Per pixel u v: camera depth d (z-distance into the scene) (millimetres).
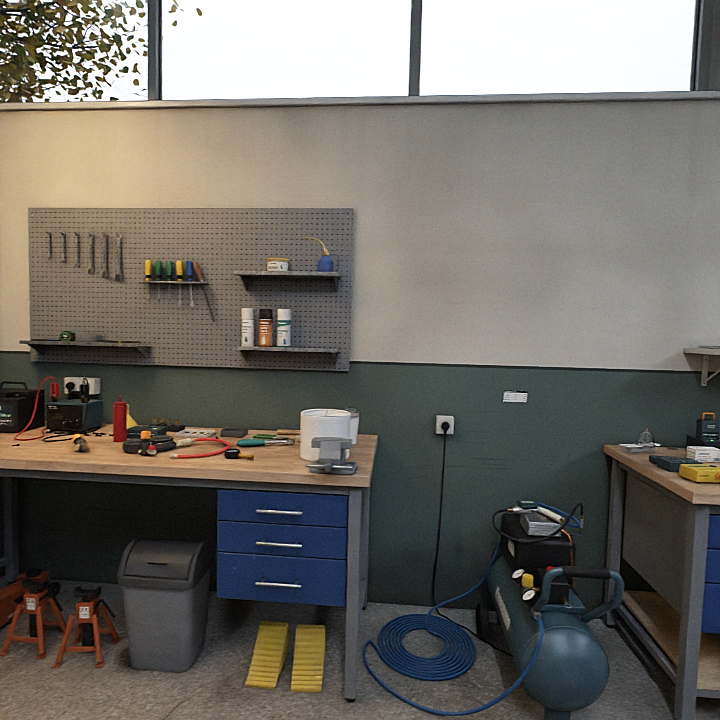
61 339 2381
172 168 2389
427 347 2333
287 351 2371
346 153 2311
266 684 1839
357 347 2363
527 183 2247
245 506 1767
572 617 1686
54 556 2571
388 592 2423
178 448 2007
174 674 1893
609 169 2212
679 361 2236
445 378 2335
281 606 2379
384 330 2346
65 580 2573
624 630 2252
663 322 2232
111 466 1760
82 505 2539
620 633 2228
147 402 2474
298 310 2354
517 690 1852
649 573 1991
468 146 2260
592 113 2204
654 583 1951
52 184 2448
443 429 2277
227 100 2325
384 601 2428
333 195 2329
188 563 1890
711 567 1641
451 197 2281
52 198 2452
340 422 1865
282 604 2397
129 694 1784
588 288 2252
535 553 1839
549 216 2248
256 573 1779
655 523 1956
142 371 2466
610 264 2237
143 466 1749
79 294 2447
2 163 2464
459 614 2349
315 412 2030
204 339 2404
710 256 2197
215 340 2399
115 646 2050
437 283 2311
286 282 2351
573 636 1591
